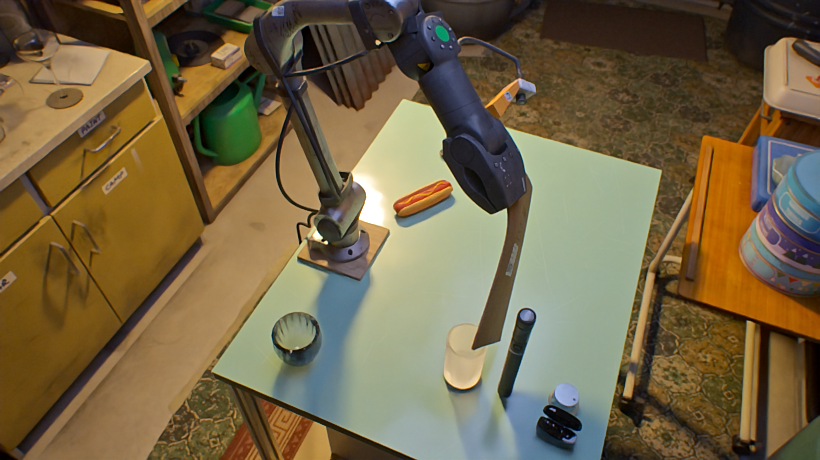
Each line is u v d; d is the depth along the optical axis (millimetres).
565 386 1029
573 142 2680
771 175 1572
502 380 1012
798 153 1630
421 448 986
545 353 1105
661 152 2649
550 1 3467
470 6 2965
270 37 884
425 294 1184
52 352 1690
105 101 1560
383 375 1069
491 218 1319
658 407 1875
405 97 2876
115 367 1929
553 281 1212
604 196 1371
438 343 1114
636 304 2123
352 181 1171
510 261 935
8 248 1469
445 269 1225
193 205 2088
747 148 1723
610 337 1131
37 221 1529
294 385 1053
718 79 3012
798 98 1657
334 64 868
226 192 2373
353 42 2672
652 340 2030
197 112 2044
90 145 1587
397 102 2850
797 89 1653
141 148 1764
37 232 1515
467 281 1207
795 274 1345
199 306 2085
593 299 1186
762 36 2925
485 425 1014
